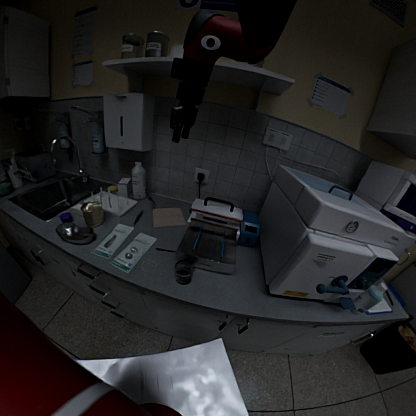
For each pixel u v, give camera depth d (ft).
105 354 2.188
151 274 1.499
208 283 1.564
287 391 2.104
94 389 0.180
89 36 1.514
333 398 1.823
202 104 2.086
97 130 2.431
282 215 1.683
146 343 2.675
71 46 1.587
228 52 0.799
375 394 1.625
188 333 2.387
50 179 2.678
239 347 2.542
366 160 2.003
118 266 1.458
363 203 1.424
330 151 2.095
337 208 0.988
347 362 2.542
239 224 2.337
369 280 1.149
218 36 0.701
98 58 1.759
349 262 1.061
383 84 1.297
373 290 1.210
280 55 1.544
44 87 1.887
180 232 2.213
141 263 1.585
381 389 1.679
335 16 1.031
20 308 2.047
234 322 1.703
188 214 2.677
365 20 0.916
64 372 0.174
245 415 0.618
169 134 2.410
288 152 2.259
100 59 1.771
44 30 1.212
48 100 2.158
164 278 1.498
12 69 1.113
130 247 1.736
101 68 1.864
